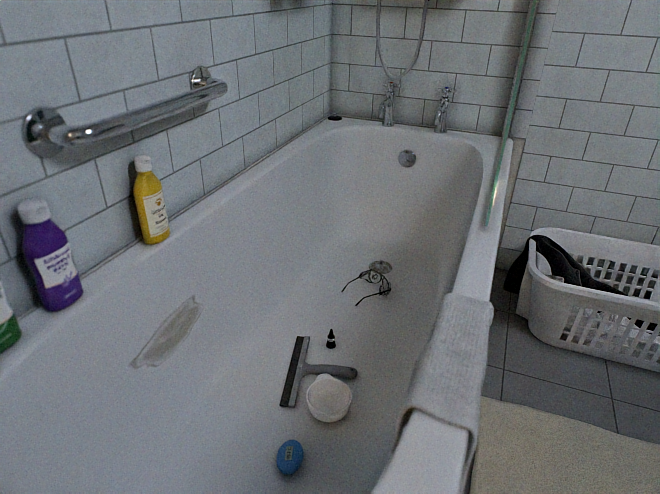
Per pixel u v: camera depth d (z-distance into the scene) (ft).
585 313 4.738
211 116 3.724
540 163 5.482
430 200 5.765
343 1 5.440
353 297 5.012
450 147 5.461
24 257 2.363
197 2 3.297
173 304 3.371
